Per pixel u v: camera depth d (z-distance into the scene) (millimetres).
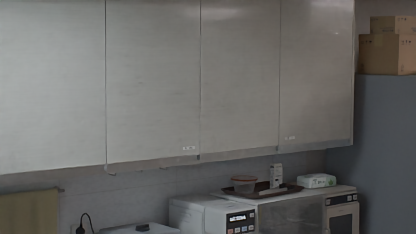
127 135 3083
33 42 2806
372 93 3950
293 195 3598
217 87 3347
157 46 3139
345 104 3858
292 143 3651
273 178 3719
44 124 2857
